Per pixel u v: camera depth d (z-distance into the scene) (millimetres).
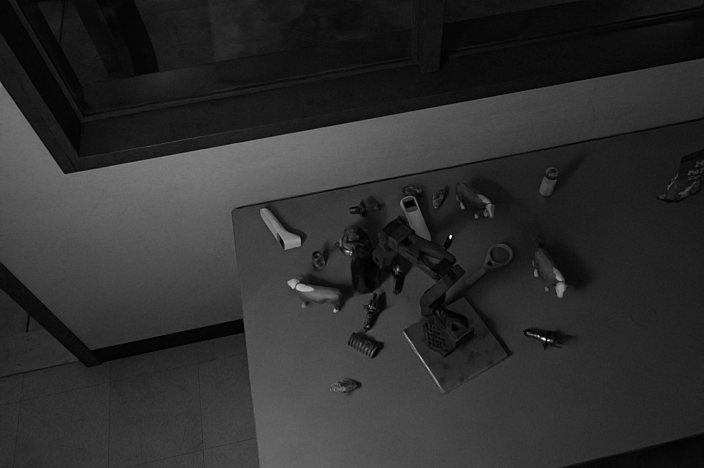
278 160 1517
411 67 1471
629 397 1282
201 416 2039
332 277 1473
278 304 1437
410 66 1473
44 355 2181
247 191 1587
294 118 1387
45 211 1487
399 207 1586
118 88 1465
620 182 1607
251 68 1489
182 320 2053
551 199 1584
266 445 1252
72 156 1347
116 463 1962
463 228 1541
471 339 1350
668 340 1351
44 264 1652
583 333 1368
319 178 1607
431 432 1255
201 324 2102
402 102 1413
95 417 2050
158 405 2066
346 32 3159
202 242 1724
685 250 1482
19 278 1678
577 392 1292
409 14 3225
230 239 1741
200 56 3091
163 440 1999
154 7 3338
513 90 1477
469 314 1384
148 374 2131
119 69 3027
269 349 1373
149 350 2165
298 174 1576
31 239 1558
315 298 1374
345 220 1569
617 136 1700
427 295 1231
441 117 1518
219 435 2001
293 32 3174
